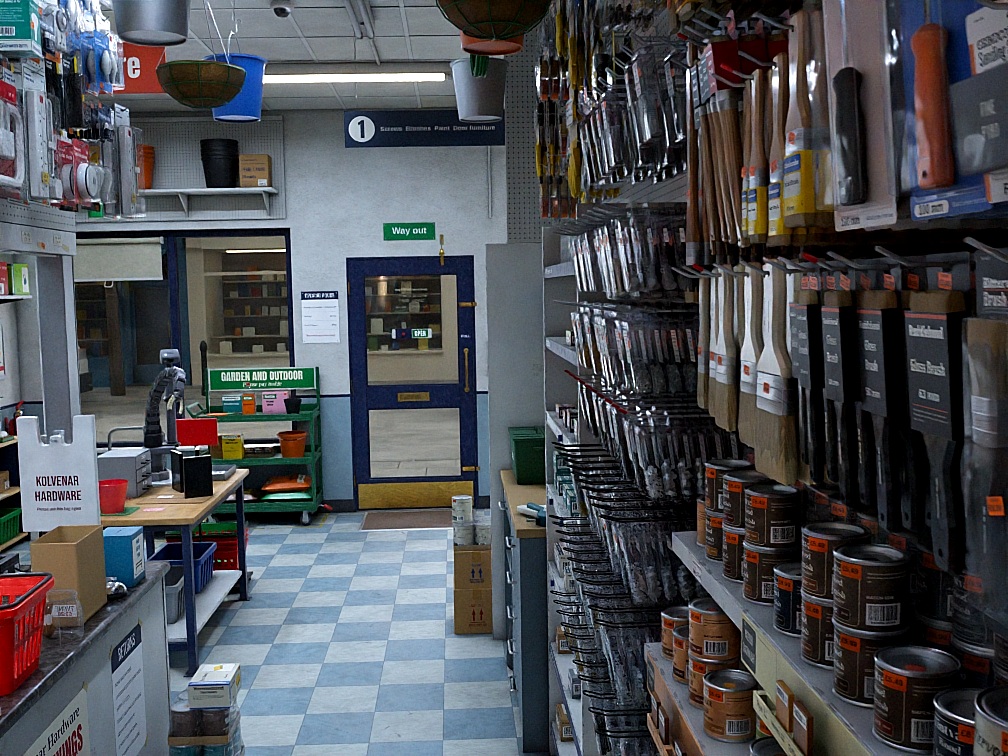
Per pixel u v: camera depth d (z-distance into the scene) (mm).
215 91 3338
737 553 1454
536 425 5129
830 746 1016
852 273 978
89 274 8089
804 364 1078
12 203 3019
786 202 1155
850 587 1017
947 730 824
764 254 1648
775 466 1201
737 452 1823
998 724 709
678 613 1725
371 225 8113
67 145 2981
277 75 6412
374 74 6423
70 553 2903
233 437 7863
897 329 905
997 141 686
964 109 722
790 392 1183
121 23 2737
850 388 983
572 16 3222
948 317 792
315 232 8098
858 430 1013
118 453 5248
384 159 8073
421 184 8103
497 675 4734
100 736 2964
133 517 4715
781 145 1191
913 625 1100
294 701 4470
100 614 3030
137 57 3919
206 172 7771
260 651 5104
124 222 8022
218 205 8025
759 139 1271
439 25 5543
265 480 8251
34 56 2484
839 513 1274
